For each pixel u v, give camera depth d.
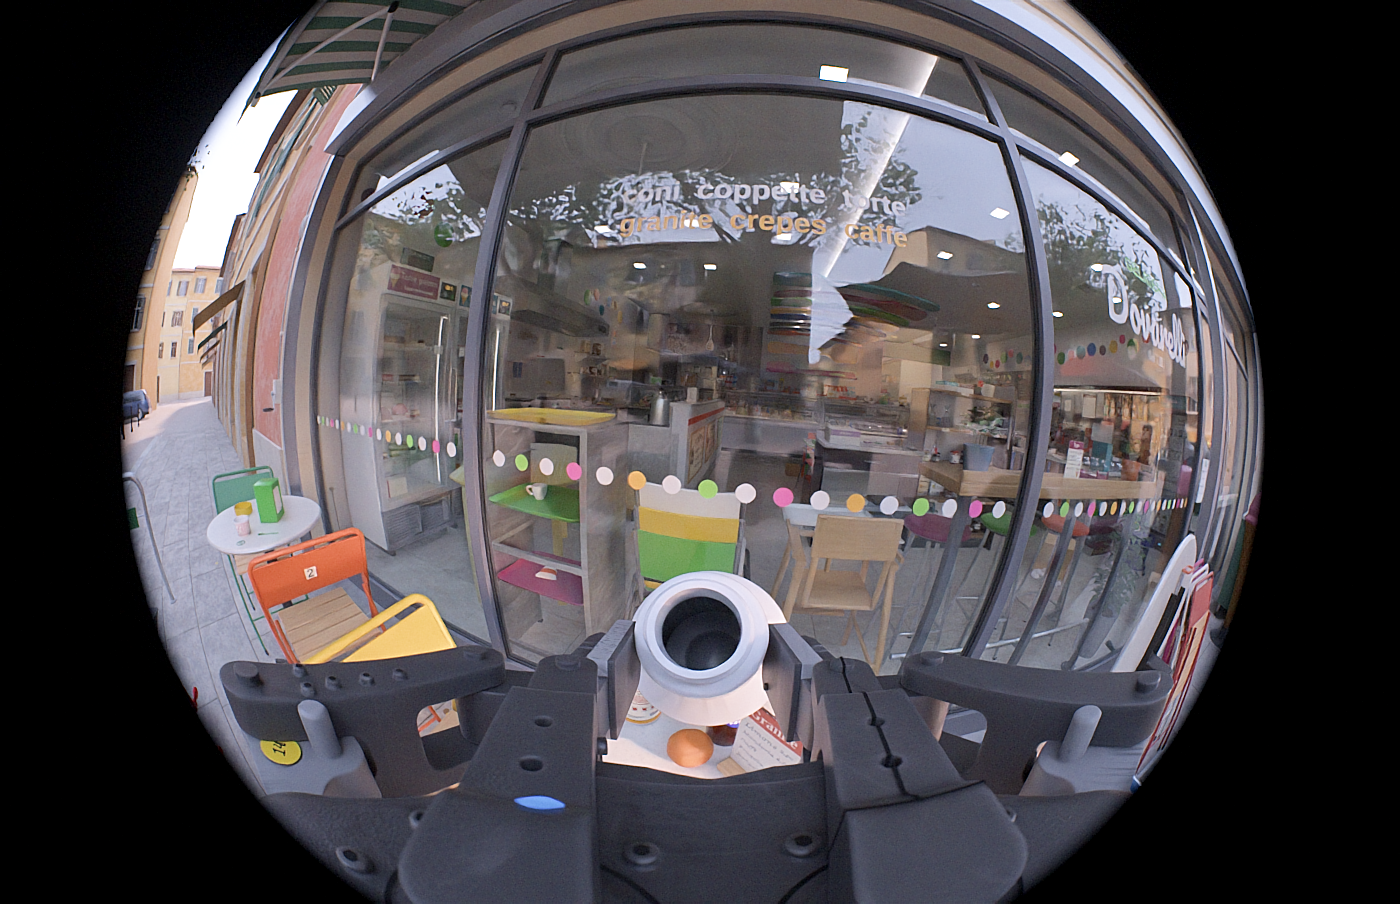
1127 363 2.321
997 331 5.628
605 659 0.064
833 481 3.098
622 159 2.302
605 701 0.058
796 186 2.536
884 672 1.260
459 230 2.632
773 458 6.913
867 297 5.701
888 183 2.060
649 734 0.391
